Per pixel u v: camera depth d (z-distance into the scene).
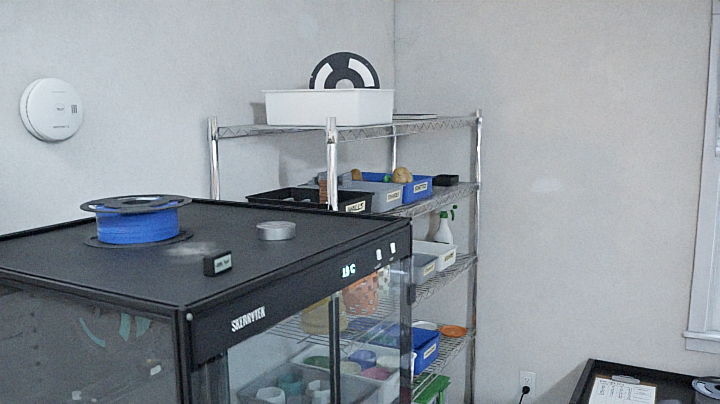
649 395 2.245
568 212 2.494
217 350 0.783
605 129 2.379
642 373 2.415
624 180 2.373
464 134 2.656
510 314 2.678
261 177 1.981
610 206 2.412
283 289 0.902
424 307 2.875
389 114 1.831
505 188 2.606
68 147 1.362
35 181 1.298
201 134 1.728
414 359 2.227
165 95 1.601
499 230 2.646
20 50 1.244
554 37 2.418
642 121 2.310
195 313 0.749
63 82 1.291
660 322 2.385
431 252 2.561
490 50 2.547
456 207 2.556
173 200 1.179
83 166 1.400
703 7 2.154
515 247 2.623
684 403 2.186
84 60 1.380
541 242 2.566
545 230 2.550
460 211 2.718
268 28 1.954
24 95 1.242
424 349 2.253
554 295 2.572
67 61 1.342
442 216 2.584
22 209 1.276
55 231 1.218
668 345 2.382
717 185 2.205
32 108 1.234
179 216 1.368
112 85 1.453
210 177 1.774
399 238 1.243
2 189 1.234
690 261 2.301
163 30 1.577
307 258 0.976
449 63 2.640
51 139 1.286
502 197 2.618
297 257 1.002
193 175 1.713
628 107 2.326
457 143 2.678
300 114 1.718
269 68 1.975
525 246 2.601
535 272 2.597
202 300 0.772
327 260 1.005
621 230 2.406
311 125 1.711
